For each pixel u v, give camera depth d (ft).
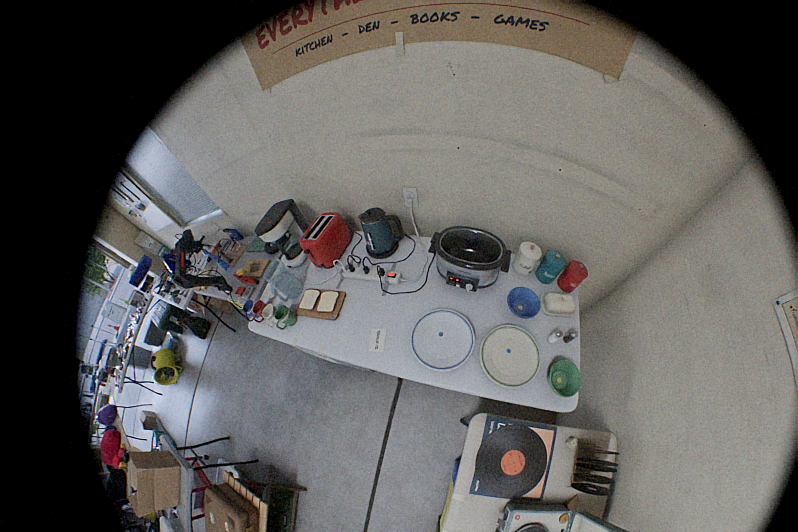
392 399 4.821
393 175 2.346
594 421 3.162
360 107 1.360
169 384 4.232
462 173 2.173
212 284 2.544
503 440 2.301
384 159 2.095
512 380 2.473
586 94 0.819
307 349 2.731
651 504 1.361
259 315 2.612
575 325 2.789
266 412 4.602
